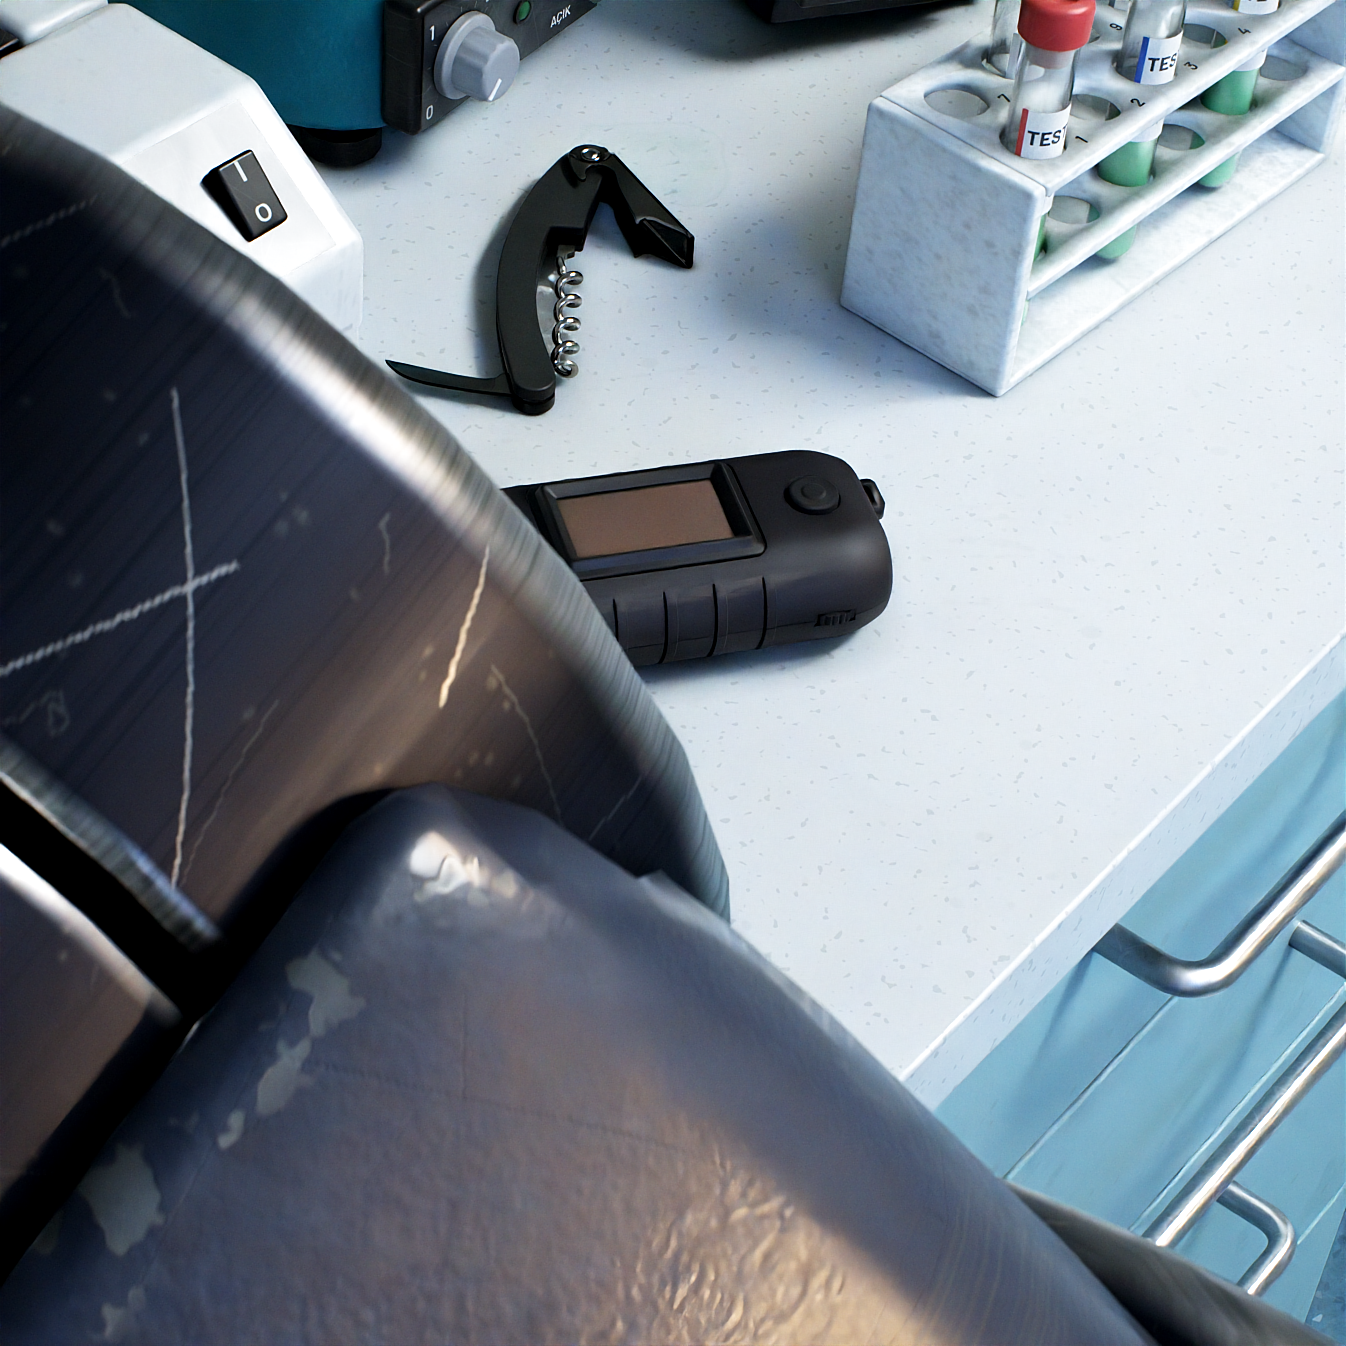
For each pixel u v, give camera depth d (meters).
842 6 1.041
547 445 0.899
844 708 0.835
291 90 0.963
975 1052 0.786
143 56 0.854
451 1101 0.087
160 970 0.089
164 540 0.087
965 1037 0.774
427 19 0.941
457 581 0.092
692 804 0.100
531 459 0.894
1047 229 0.927
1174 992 0.884
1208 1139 1.136
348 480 0.090
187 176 0.832
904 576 0.872
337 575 0.089
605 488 0.836
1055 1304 0.099
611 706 0.096
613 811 0.096
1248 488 0.909
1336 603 0.878
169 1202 0.083
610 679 0.095
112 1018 0.084
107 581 0.086
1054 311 0.952
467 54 0.952
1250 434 0.926
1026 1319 0.097
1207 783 0.835
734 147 1.004
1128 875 0.818
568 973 0.090
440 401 0.908
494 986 0.088
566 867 0.091
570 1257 0.088
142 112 0.836
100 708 0.086
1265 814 0.978
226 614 0.088
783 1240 0.092
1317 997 1.160
